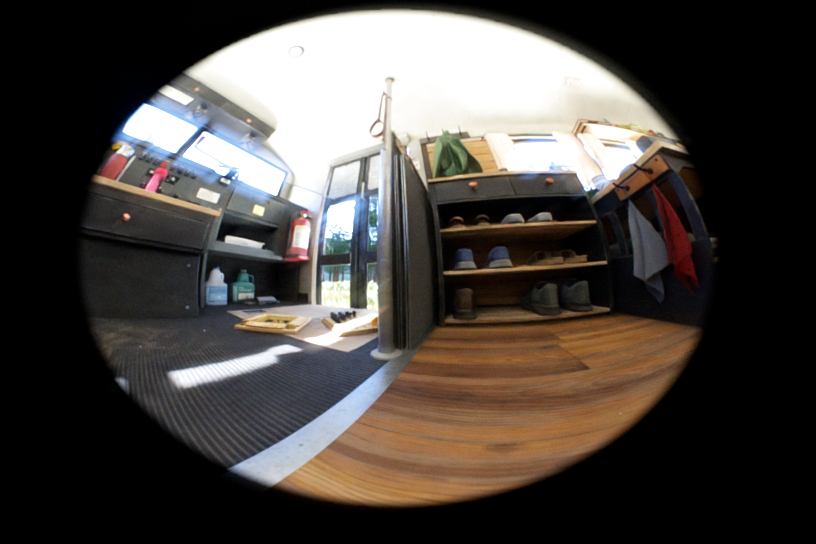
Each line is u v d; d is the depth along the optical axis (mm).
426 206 753
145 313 237
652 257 194
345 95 791
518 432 74
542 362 217
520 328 455
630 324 227
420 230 570
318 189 1425
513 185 571
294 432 83
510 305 755
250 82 442
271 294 1270
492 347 340
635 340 150
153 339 155
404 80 664
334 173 1422
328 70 524
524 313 549
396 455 66
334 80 629
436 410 141
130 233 203
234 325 406
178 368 117
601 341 215
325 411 132
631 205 252
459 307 579
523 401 126
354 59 451
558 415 78
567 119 654
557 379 151
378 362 301
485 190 610
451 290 881
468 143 998
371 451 71
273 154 1345
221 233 912
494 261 575
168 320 295
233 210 794
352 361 300
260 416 94
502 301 778
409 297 397
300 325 512
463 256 605
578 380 128
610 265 386
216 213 513
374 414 136
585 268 533
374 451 71
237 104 614
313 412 126
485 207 678
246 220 916
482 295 820
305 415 117
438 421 118
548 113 682
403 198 454
